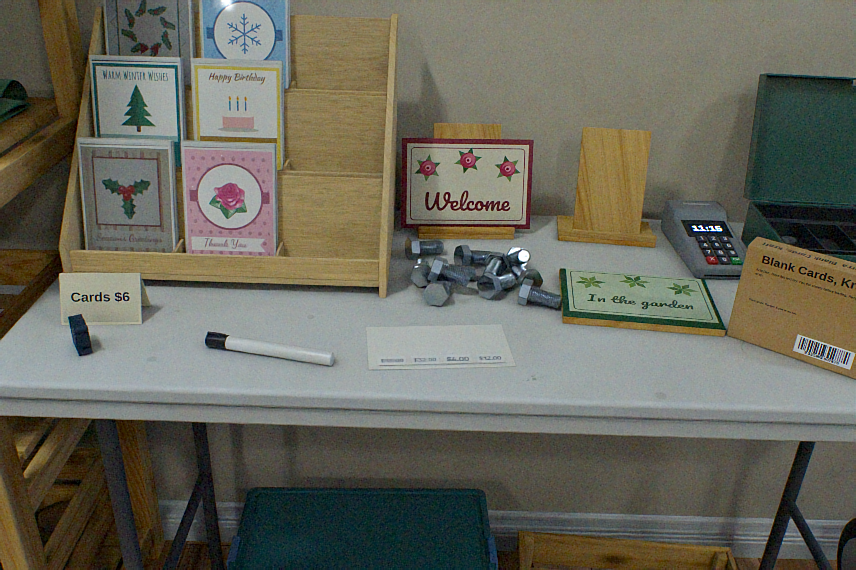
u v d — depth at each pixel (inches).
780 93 45.23
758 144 45.93
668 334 36.85
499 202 45.51
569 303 38.01
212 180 38.70
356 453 59.46
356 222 39.86
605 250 44.86
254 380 32.48
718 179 49.08
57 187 49.69
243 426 58.37
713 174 48.93
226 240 39.47
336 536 51.42
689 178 49.06
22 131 41.05
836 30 44.83
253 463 60.00
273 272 38.69
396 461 59.79
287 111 40.50
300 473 60.42
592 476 60.32
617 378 33.49
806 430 32.64
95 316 35.84
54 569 49.51
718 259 42.04
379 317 37.36
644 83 46.34
